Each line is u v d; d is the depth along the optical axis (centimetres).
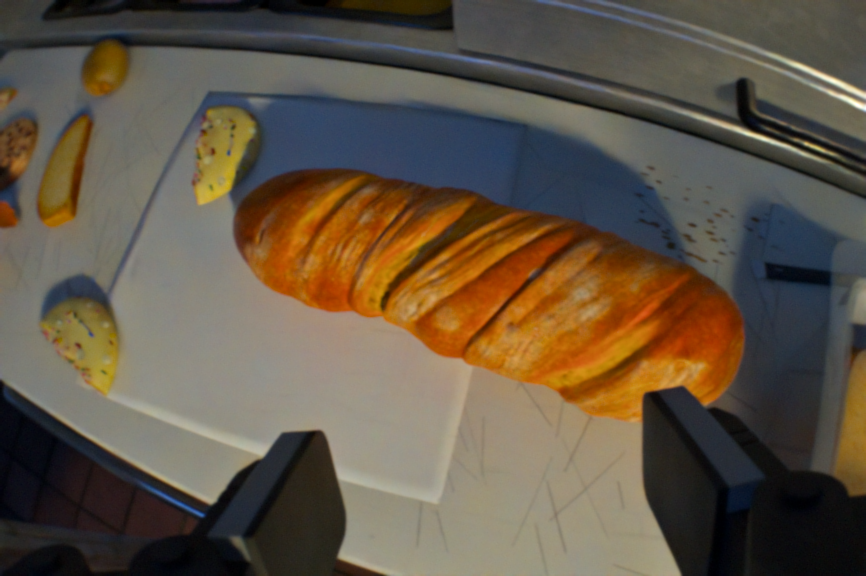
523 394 31.3
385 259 28.9
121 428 31.0
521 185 36.7
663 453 8.3
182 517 113.9
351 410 31.2
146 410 31.4
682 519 7.3
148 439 30.7
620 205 35.9
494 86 40.4
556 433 30.3
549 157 37.5
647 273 26.5
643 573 26.7
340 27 41.9
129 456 30.2
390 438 30.5
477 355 28.0
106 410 31.4
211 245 35.8
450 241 28.8
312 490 8.7
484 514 28.7
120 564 57.1
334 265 29.2
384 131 38.9
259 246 30.1
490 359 27.9
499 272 27.2
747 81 32.5
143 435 30.8
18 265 36.3
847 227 34.7
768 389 30.5
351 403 31.4
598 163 37.2
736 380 30.8
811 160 36.0
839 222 34.9
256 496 7.3
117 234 36.8
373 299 30.2
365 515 28.8
